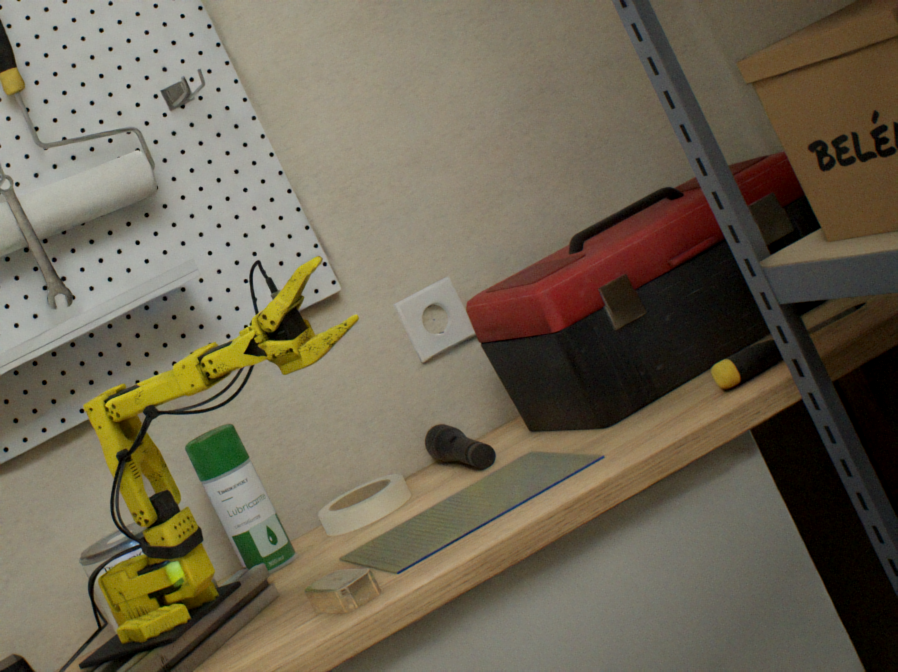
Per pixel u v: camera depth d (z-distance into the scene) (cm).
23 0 235.4
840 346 205.0
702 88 260.1
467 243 249.3
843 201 186.2
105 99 236.8
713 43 260.2
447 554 197.0
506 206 251.1
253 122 241.4
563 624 196.5
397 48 249.4
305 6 246.8
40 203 227.7
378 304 245.4
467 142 250.6
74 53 236.4
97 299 234.2
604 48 256.9
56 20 236.2
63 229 229.8
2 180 225.4
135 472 199.4
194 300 237.2
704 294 223.4
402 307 245.1
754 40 251.6
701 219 224.5
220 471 226.0
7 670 216.3
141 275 235.8
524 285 223.0
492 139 251.6
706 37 260.4
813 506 258.2
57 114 235.1
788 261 191.5
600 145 255.4
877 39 170.9
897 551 196.0
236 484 226.1
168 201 237.6
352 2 248.5
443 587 191.1
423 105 249.6
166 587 202.7
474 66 251.9
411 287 246.7
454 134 250.3
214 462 226.0
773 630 202.4
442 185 249.2
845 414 200.0
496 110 252.1
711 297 223.7
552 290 217.3
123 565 206.9
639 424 212.8
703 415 203.3
